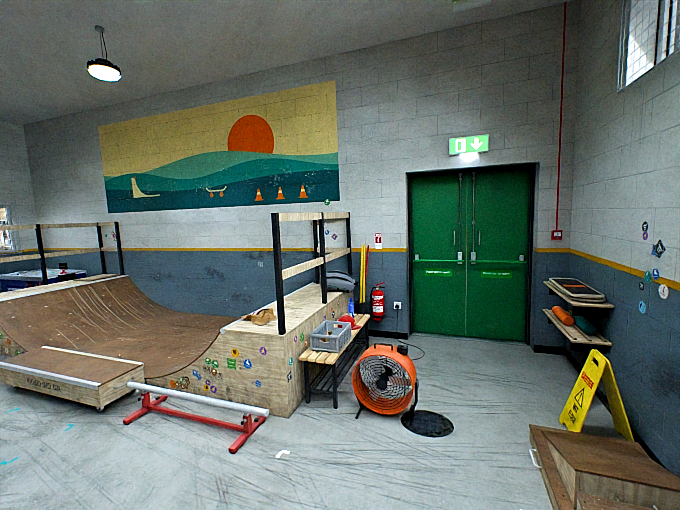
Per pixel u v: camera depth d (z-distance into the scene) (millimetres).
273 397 2506
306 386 2661
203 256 4898
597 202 2631
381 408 2468
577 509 1459
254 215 4492
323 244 3158
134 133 5079
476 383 2891
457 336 3974
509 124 3296
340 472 1947
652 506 1420
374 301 3854
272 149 4270
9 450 2248
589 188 2785
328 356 2600
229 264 4746
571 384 2817
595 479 1485
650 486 1414
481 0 2867
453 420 2392
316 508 1714
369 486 1840
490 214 3687
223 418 2520
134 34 3274
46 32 3184
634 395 2092
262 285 4588
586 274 2844
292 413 2535
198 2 2830
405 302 3897
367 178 3875
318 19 3139
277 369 2461
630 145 2145
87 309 4569
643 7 1942
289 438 2264
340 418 2465
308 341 2814
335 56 3830
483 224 3725
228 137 4485
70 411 2692
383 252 3917
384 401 2397
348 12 3048
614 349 2351
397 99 3645
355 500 1753
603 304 2393
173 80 4374
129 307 4984
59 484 1936
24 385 2900
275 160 4274
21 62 3746
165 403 2758
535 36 3131
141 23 3097
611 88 2404
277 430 2354
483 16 3190
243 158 4441
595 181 2669
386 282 3949
